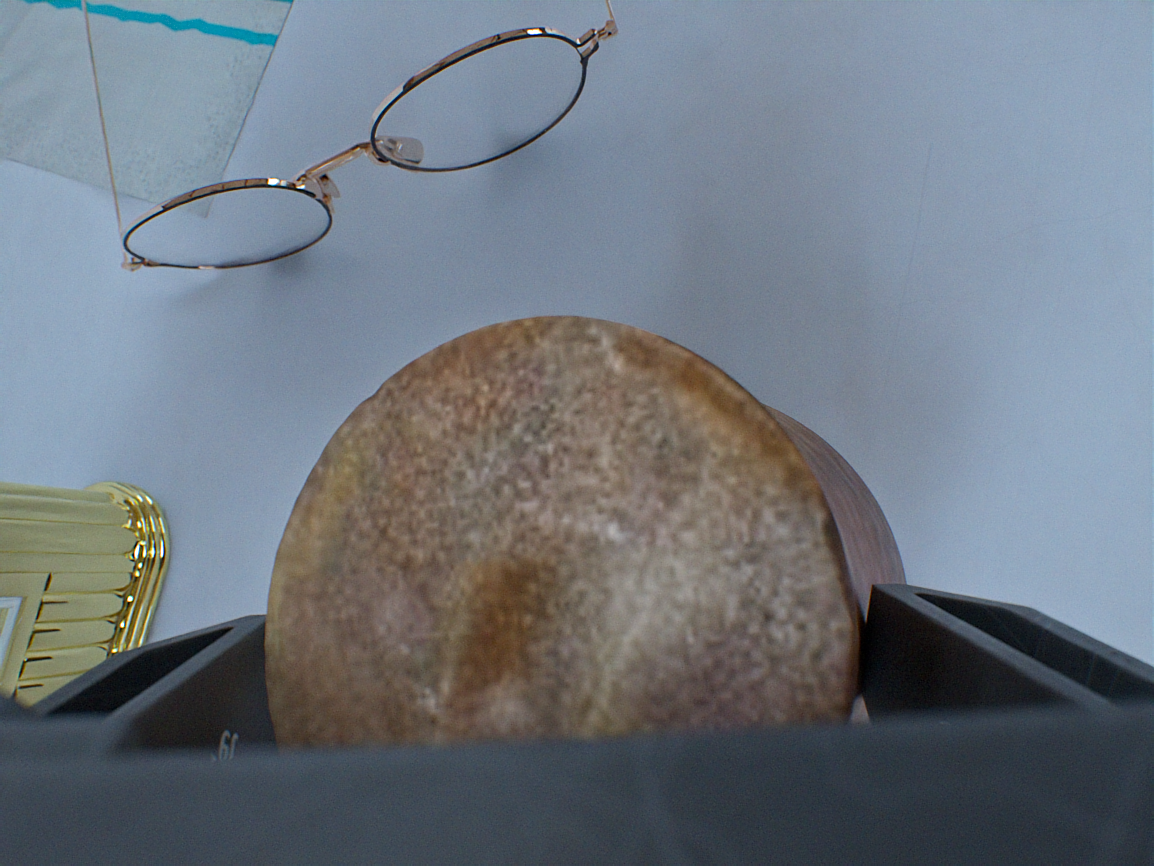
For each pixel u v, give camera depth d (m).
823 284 0.173
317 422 0.209
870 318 0.168
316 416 0.210
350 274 0.213
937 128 0.170
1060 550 0.151
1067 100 0.162
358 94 0.221
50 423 0.241
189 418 0.223
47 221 0.254
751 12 0.187
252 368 0.219
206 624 0.211
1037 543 0.152
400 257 0.208
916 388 0.163
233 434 0.217
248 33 0.237
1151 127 0.156
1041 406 0.156
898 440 0.163
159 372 0.229
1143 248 0.154
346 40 0.225
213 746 0.074
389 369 0.204
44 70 0.265
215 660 0.076
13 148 0.264
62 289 0.247
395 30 0.220
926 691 0.079
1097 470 0.151
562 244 0.194
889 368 0.166
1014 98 0.165
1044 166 0.162
